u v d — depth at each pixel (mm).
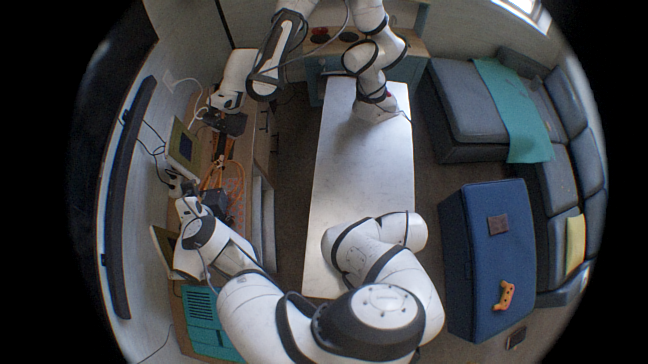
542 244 1031
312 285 824
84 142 276
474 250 902
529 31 934
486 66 1239
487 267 861
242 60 554
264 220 1265
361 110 1014
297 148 1515
